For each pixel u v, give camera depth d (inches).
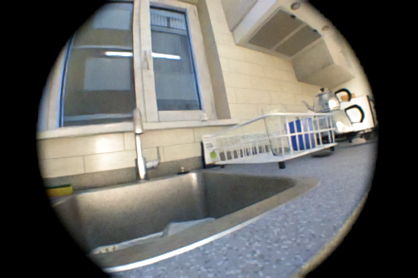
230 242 3.55
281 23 30.56
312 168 10.33
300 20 29.55
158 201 18.09
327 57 37.74
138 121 13.93
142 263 3.01
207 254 3.20
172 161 24.87
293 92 45.28
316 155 14.75
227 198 15.12
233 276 2.39
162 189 18.64
